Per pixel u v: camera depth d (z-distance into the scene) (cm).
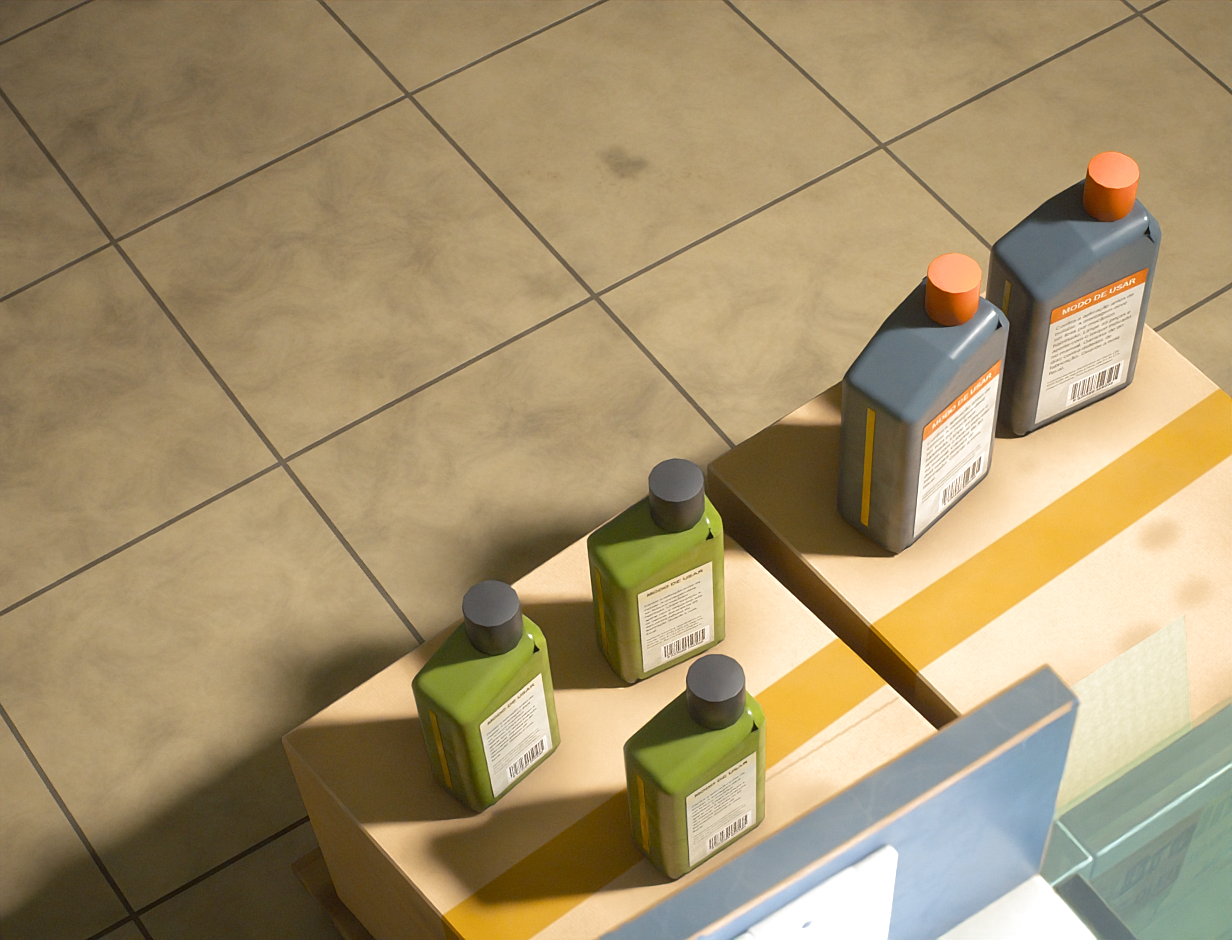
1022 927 97.6
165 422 229.4
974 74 249.2
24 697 213.3
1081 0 254.6
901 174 241.9
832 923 86.7
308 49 256.0
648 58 252.6
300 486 224.5
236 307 236.8
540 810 163.4
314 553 220.3
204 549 221.2
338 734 167.5
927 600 171.0
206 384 231.7
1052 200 165.9
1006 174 241.3
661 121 247.5
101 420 230.0
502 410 228.1
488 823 163.1
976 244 236.5
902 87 248.6
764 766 155.2
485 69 252.9
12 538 222.9
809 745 165.1
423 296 236.3
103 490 225.4
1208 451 176.8
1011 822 91.9
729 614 171.3
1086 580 171.2
